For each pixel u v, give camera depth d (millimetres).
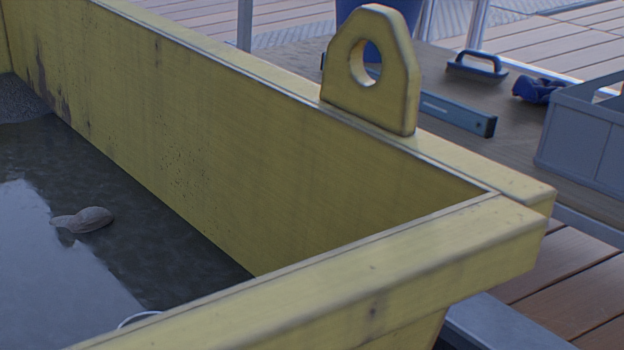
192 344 441
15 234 1055
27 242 1036
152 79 1045
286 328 456
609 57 2972
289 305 471
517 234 542
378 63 2215
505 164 1622
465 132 1772
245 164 896
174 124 1025
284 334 457
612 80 1617
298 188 815
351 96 726
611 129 1442
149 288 934
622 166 1445
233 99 878
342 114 734
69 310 899
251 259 947
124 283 944
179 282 943
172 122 1029
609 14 3488
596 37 3195
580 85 1560
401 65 658
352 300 478
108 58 1154
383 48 671
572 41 3157
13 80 1561
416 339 678
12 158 1272
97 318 884
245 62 878
